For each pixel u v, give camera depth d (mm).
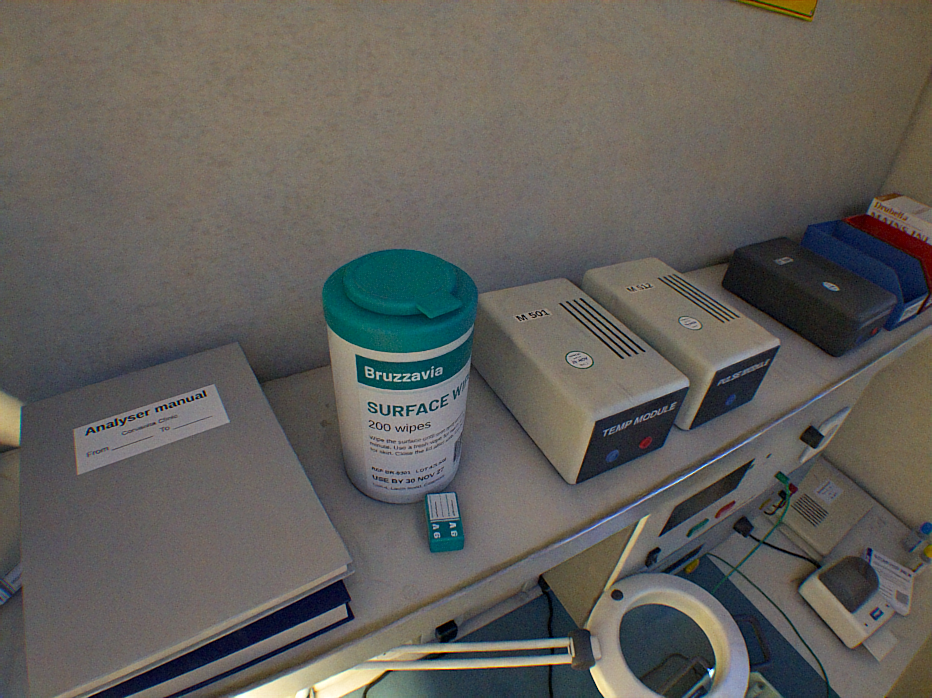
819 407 587
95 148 337
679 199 704
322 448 464
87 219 361
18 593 320
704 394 483
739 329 517
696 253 803
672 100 591
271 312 491
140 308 421
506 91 480
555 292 544
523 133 517
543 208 589
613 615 549
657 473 471
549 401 444
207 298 449
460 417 401
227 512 325
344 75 400
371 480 407
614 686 491
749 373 507
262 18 346
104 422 374
